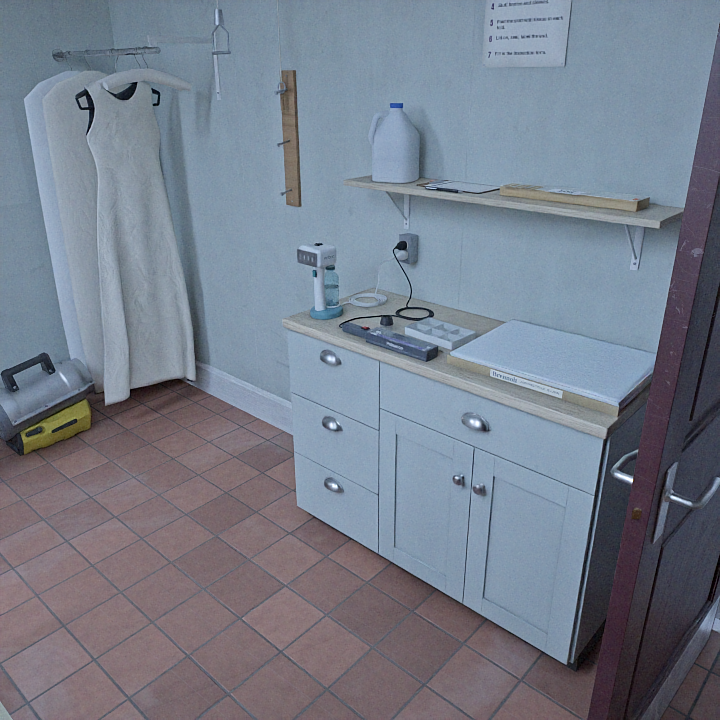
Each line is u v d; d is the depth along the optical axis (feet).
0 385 11.318
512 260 7.250
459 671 6.657
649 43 5.692
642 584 4.128
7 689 6.504
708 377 3.983
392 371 6.790
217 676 6.625
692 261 3.217
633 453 4.265
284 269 9.955
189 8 9.625
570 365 6.114
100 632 7.160
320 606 7.484
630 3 5.698
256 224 10.084
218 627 7.211
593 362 6.173
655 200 6.048
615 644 4.231
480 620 7.274
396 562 7.704
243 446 10.714
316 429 7.977
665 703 6.037
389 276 8.554
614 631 4.206
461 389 6.235
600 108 6.132
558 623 6.296
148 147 10.173
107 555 8.308
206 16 9.428
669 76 5.665
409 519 7.353
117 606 7.509
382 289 8.708
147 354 11.248
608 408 5.474
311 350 7.584
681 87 5.628
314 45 8.236
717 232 3.233
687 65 5.548
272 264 10.114
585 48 6.061
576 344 6.583
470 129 7.114
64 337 11.945
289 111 8.796
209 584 7.825
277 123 9.105
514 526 6.337
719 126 2.966
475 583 6.906
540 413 5.653
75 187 10.241
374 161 7.341
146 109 9.981
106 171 9.841
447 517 6.929
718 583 6.368
